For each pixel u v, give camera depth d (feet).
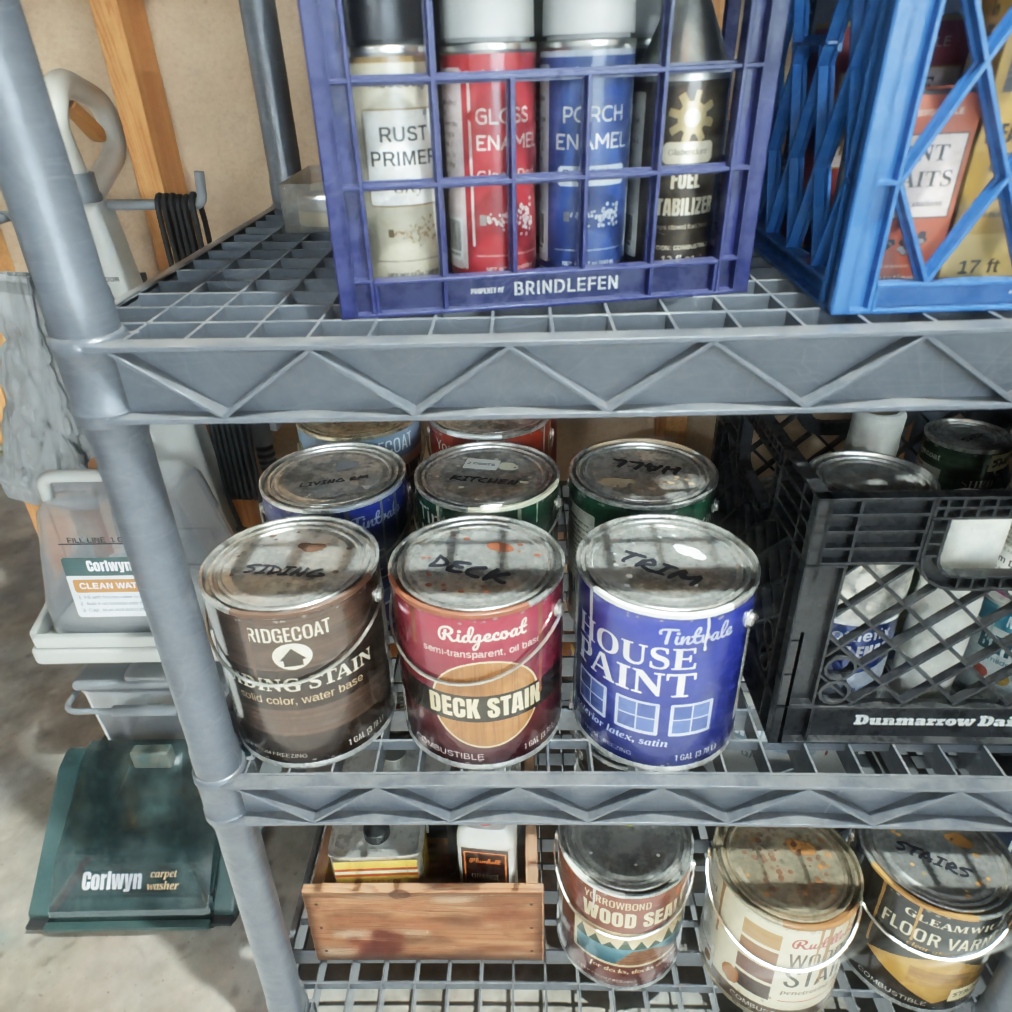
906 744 2.501
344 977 3.546
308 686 2.306
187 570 2.109
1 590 6.268
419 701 2.404
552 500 2.782
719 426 3.070
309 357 1.741
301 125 3.859
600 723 2.441
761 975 3.008
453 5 1.637
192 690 2.236
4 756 4.756
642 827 3.184
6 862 4.129
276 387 1.780
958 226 1.672
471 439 3.166
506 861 3.128
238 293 2.078
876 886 3.027
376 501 2.726
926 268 1.717
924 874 2.986
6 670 5.431
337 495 2.765
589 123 1.698
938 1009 3.133
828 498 2.042
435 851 3.535
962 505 2.047
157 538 1.987
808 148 2.083
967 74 1.533
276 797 2.479
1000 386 1.742
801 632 2.270
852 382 1.743
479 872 3.187
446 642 2.198
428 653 2.255
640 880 2.984
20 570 6.509
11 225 4.142
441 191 1.727
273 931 2.861
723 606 2.125
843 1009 3.386
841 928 2.853
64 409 3.875
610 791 2.453
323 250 2.547
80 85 3.337
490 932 3.240
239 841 2.583
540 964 3.567
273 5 2.977
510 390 1.770
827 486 2.242
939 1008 3.130
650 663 2.210
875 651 2.330
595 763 3.530
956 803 2.435
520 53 1.674
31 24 3.685
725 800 2.460
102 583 3.602
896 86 1.521
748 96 1.739
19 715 5.050
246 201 4.045
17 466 4.028
